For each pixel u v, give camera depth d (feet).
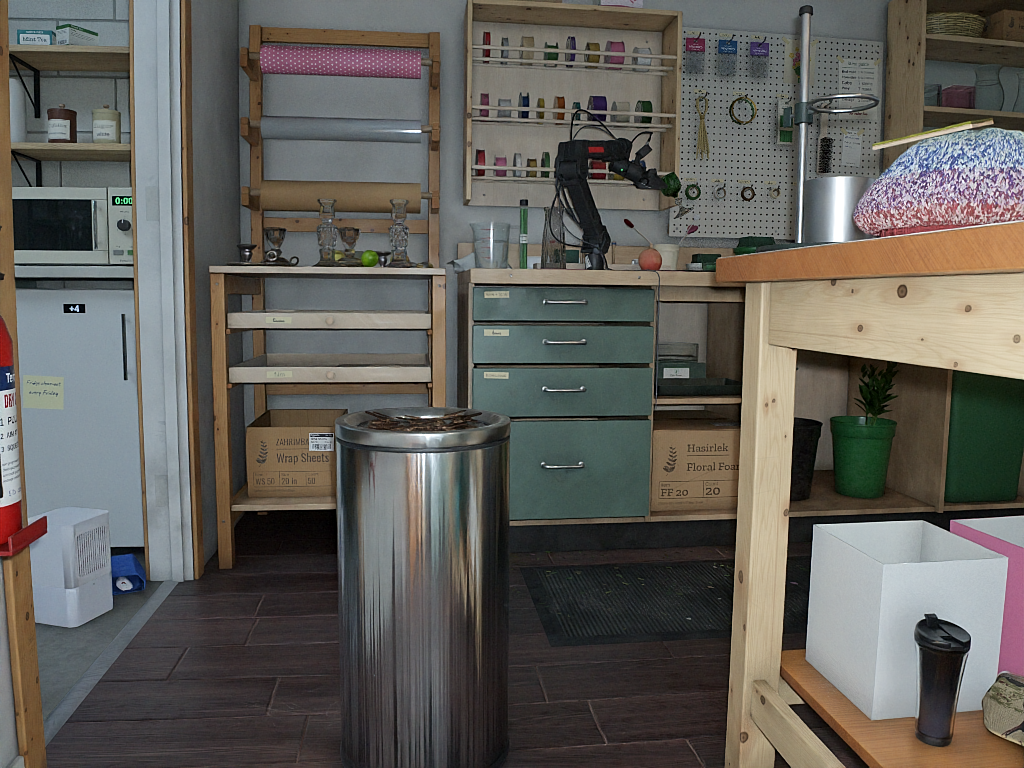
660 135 10.006
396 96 9.596
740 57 9.976
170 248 7.032
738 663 4.034
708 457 8.621
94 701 5.103
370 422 4.563
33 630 4.096
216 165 8.309
